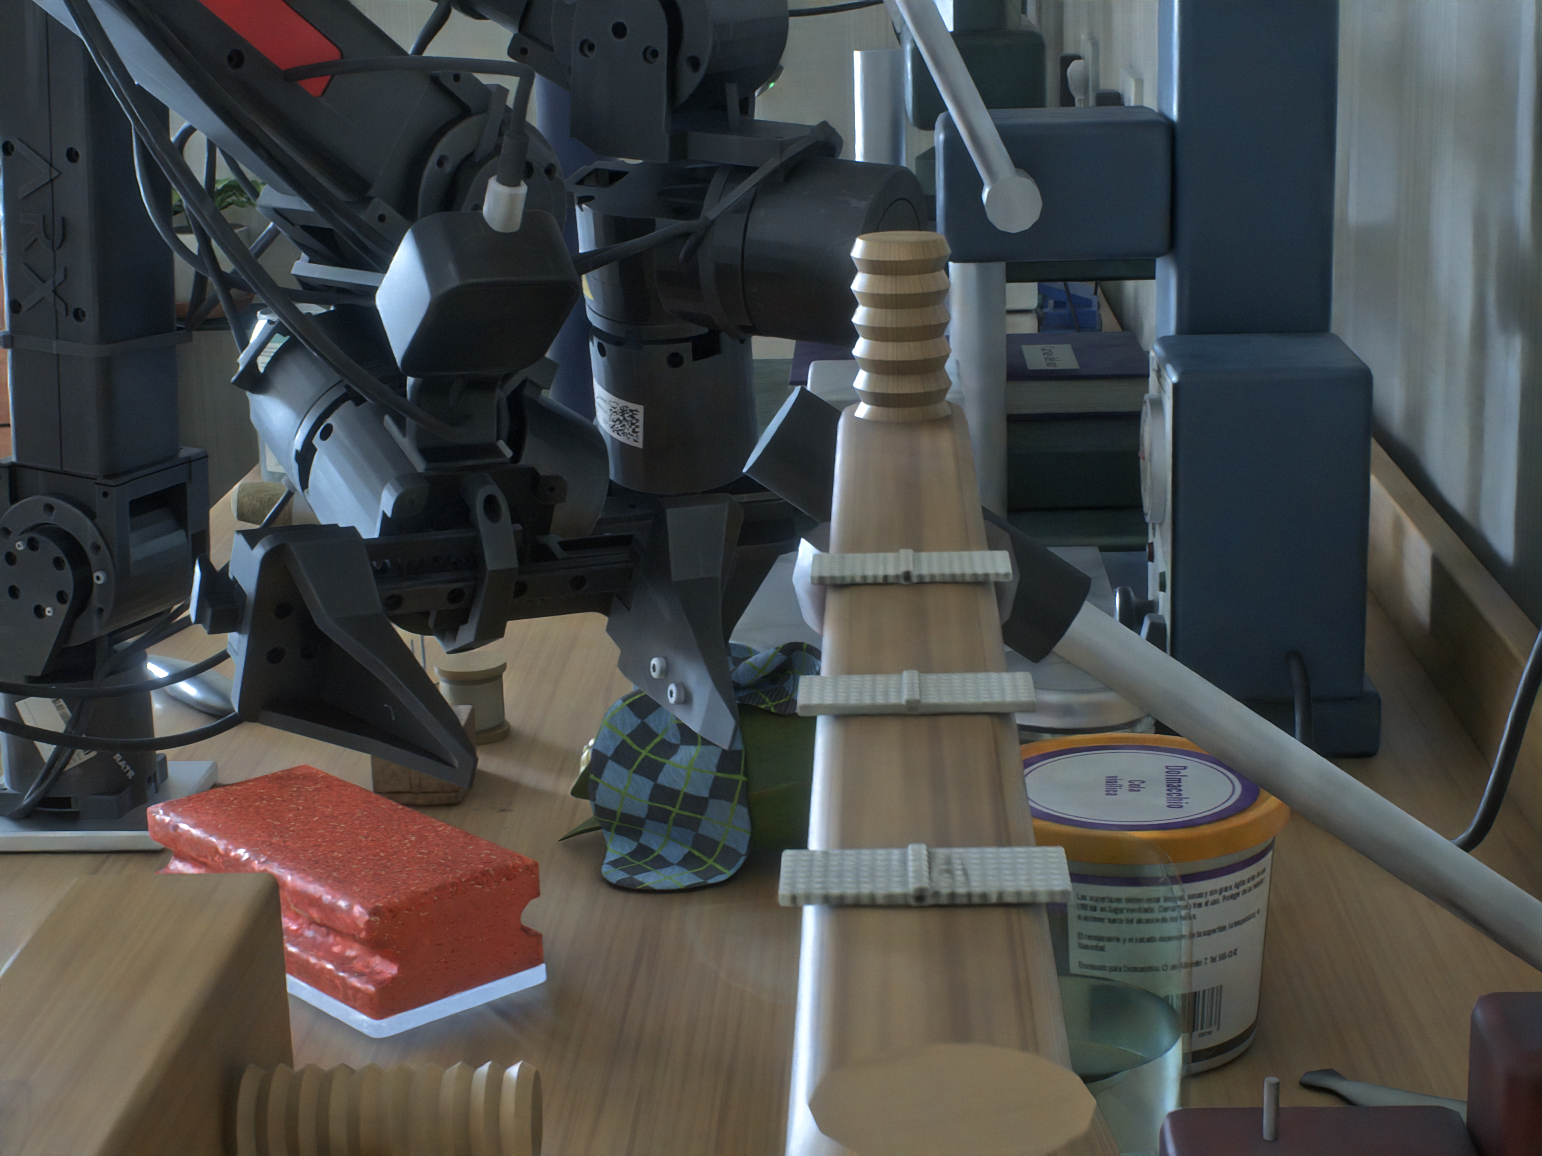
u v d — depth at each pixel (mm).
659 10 872
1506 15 1197
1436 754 1137
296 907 908
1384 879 1001
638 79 881
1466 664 1159
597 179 943
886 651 342
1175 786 857
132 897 563
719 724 763
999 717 317
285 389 841
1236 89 1146
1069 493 1500
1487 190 1241
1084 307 2960
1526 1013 642
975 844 274
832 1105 145
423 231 755
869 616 358
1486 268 1246
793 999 910
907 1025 232
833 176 885
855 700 317
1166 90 1179
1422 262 1394
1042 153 1156
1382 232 1505
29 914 1006
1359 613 1100
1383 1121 656
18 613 1048
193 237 4016
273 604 743
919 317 479
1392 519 1323
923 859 265
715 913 987
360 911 878
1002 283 1432
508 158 752
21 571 1043
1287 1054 857
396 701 740
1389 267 1486
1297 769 619
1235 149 1152
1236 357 1103
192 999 511
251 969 549
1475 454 1276
